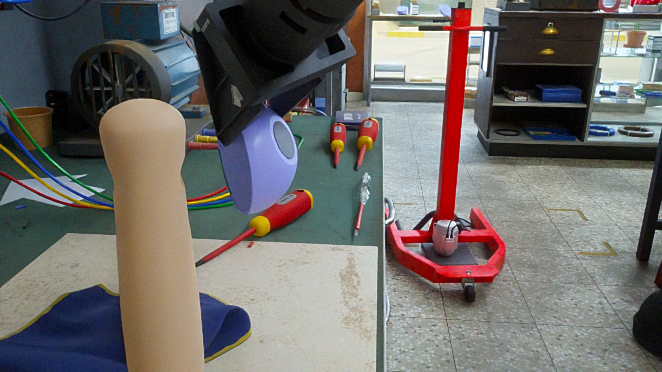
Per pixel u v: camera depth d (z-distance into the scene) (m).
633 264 2.410
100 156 0.910
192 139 0.931
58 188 0.769
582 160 3.791
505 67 4.169
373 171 0.851
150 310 0.166
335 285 0.532
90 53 0.845
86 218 0.678
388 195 3.151
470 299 2.094
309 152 0.940
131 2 0.923
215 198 0.734
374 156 0.922
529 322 1.997
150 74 0.848
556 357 1.813
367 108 5.245
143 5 0.897
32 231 0.642
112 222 0.667
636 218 2.876
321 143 0.992
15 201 0.726
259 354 0.434
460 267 2.172
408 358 1.802
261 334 0.458
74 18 1.152
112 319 0.471
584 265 2.398
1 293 0.514
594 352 1.839
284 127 0.498
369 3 5.303
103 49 0.840
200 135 0.973
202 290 0.522
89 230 0.646
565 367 1.767
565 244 2.587
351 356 0.433
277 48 0.399
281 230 0.650
